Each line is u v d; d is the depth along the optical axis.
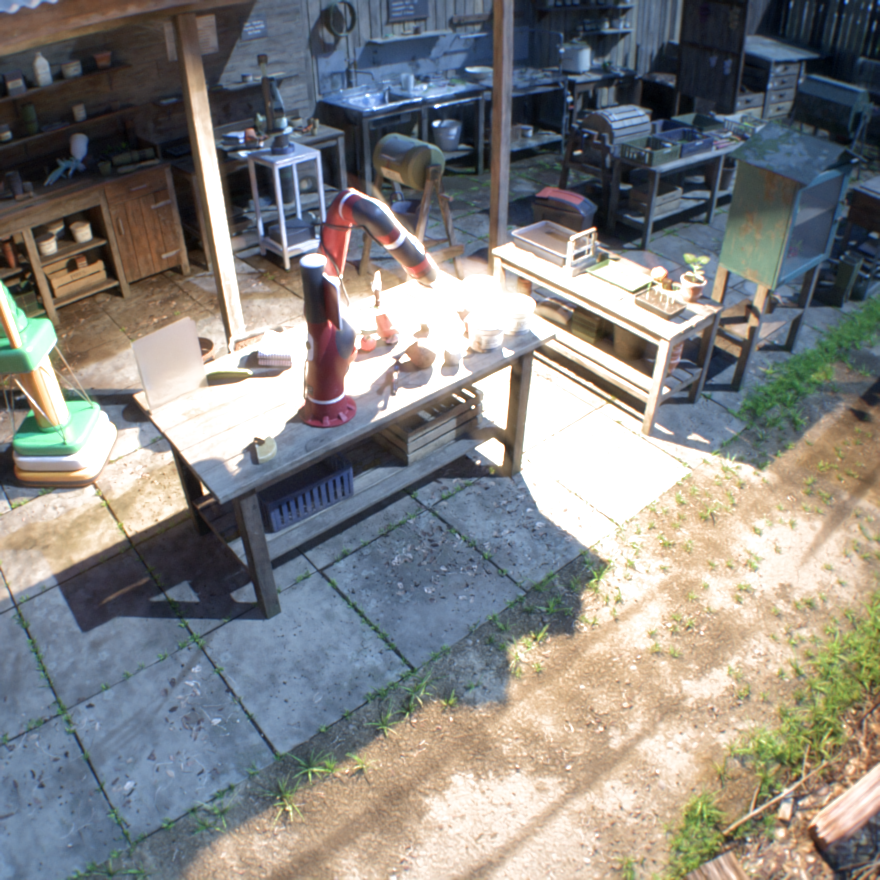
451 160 7.103
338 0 5.414
